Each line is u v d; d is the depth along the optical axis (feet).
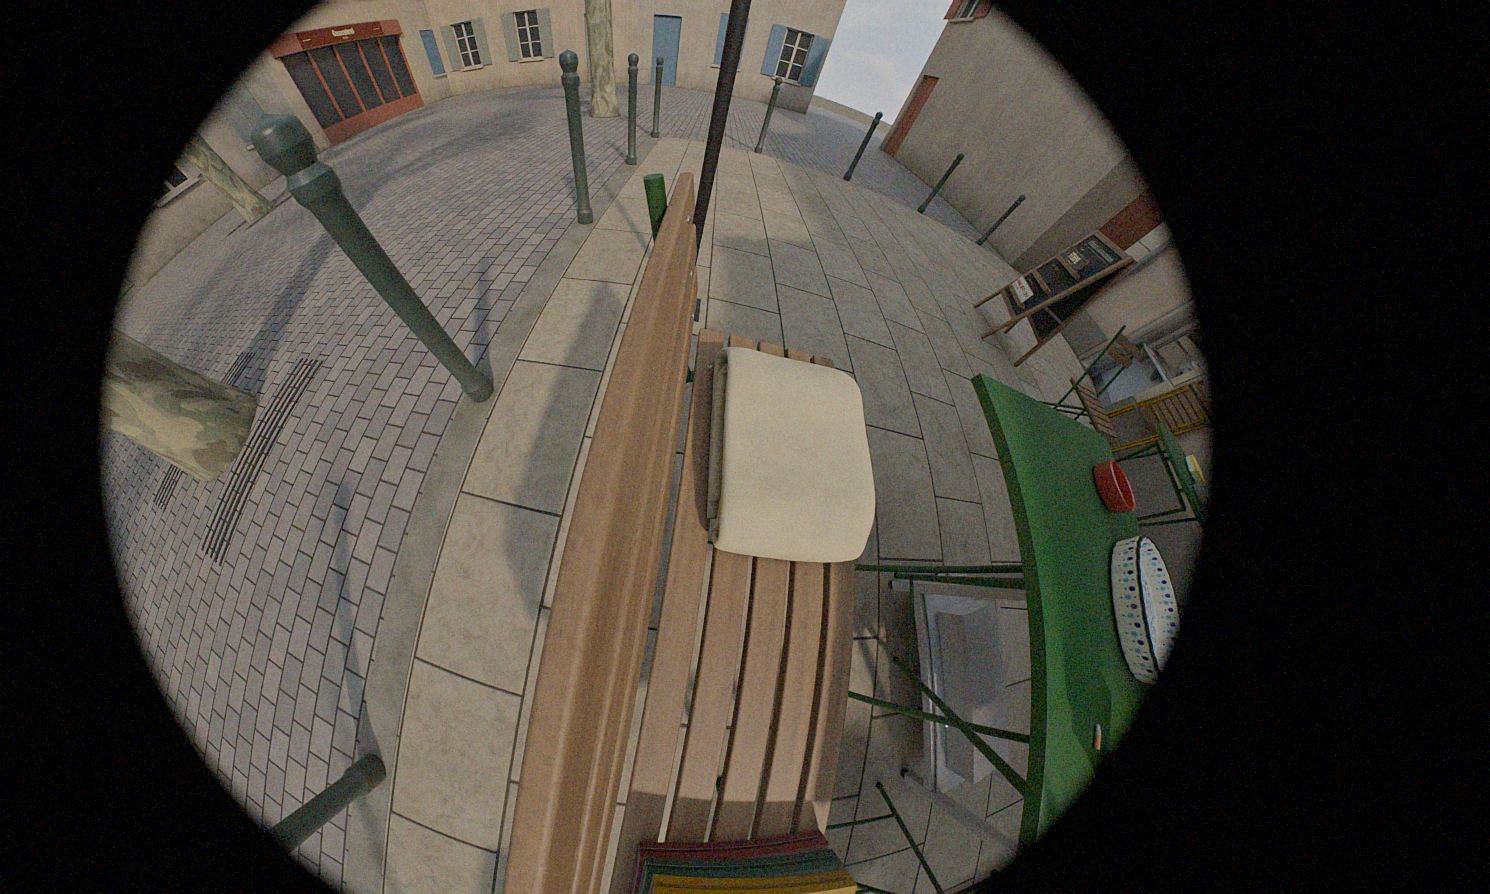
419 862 1.117
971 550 2.903
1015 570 1.230
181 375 1.765
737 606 1.307
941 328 4.946
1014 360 5.038
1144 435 3.187
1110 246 2.206
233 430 2.505
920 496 3.200
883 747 1.922
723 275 4.655
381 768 1.482
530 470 3.000
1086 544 0.672
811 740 1.034
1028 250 7.954
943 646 1.957
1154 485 2.841
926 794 1.398
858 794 1.710
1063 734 0.364
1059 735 0.365
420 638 2.164
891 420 3.676
